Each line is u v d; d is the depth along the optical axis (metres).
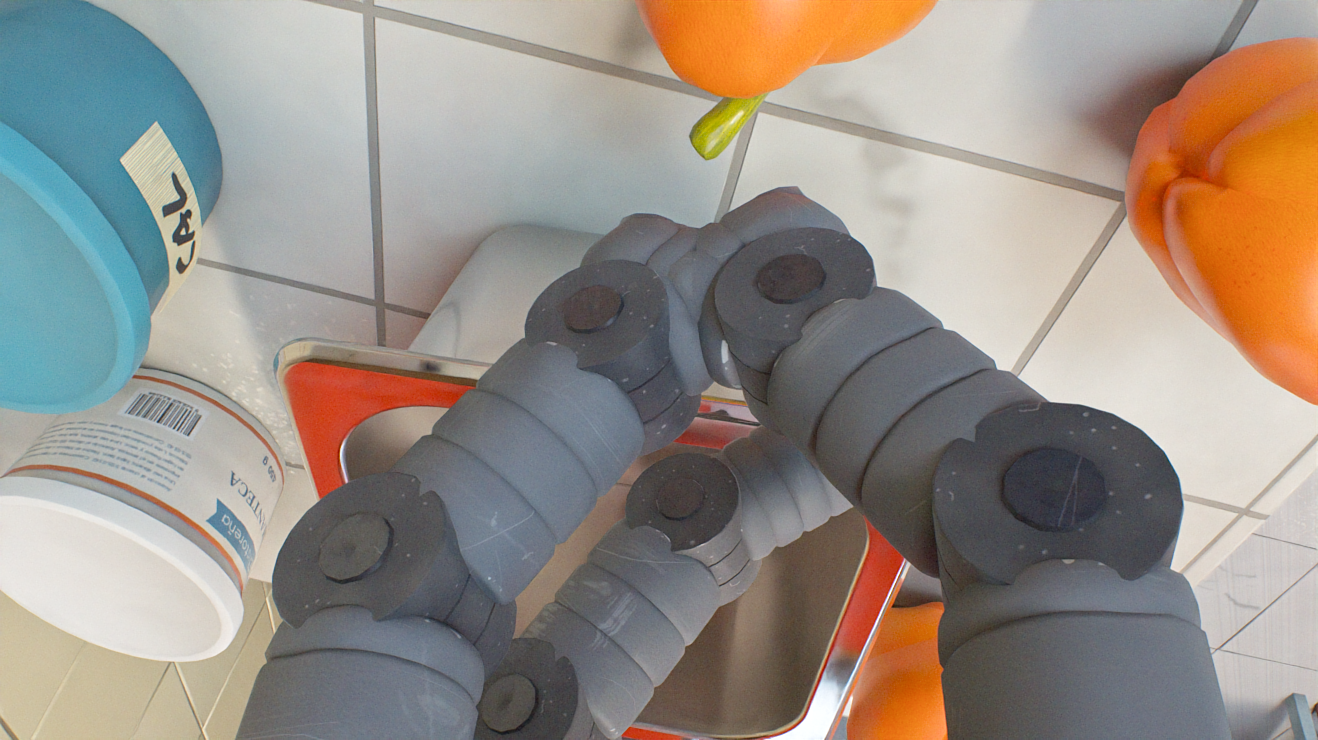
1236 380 0.309
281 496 0.443
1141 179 0.218
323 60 0.277
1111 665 0.062
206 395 0.389
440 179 0.301
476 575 0.090
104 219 0.241
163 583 0.361
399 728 0.078
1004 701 0.064
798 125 0.269
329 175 0.307
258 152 0.304
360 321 0.352
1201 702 0.060
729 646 0.349
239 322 0.363
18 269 0.249
